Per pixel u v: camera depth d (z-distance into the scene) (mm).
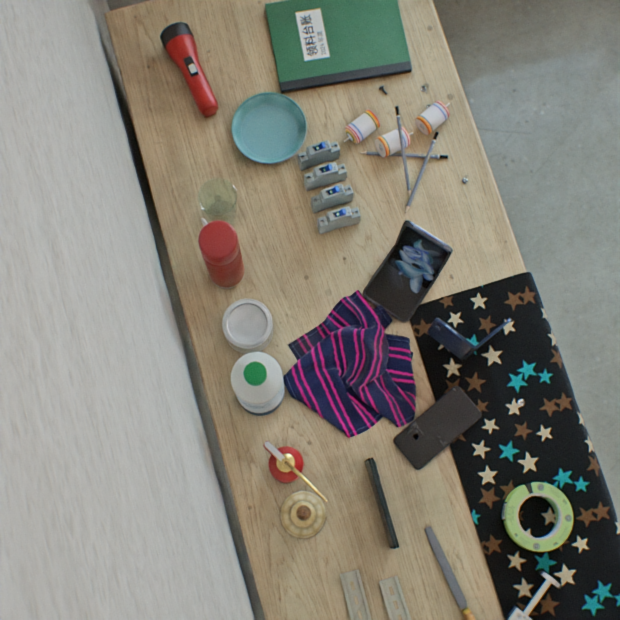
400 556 1674
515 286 1770
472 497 1693
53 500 501
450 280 1781
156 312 1430
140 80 1865
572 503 1690
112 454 716
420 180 1823
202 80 1812
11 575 397
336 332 1731
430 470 1706
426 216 1808
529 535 1679
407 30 1890
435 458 1711
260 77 1867
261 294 1774
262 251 1792
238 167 1827
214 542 1330
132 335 1050
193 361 1979
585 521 1683
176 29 1821
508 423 1719
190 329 1759
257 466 1706
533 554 1672
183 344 1822
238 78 1867
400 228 1803
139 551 716
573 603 1655
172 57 1833
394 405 1718
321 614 1653
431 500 1695
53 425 549
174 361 1507
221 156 1832
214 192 1816
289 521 1662
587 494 1692
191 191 1816
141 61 1873
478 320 1761
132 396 913
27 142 726
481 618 1653
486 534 1679
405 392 1711
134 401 918
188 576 955
